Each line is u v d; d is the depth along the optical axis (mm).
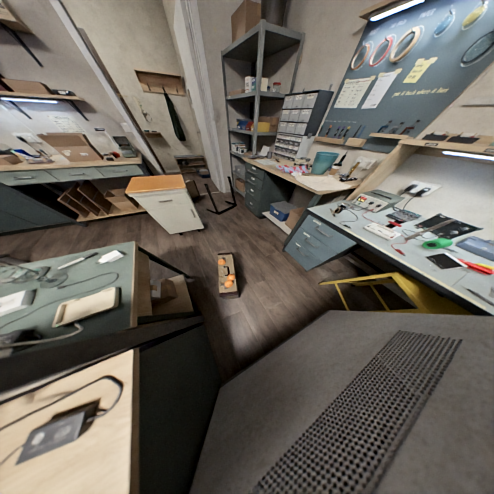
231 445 340
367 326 543
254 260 1391
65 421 238
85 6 1551
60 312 366
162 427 316
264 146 1578
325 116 1026
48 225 1614
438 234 660
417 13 563
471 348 285
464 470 163
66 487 209
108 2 1577
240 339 890
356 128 894
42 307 388
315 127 1084
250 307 1043
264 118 1369
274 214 1685
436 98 612
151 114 2464
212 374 687
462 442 182
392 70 676
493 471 154
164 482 266
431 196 763
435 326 383
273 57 1156
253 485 245
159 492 251
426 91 625
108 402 271
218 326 941
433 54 573
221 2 1023
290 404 370
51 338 337
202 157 3198
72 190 1434
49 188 1576
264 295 1118
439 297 557
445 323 376
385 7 587
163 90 2248
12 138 1189
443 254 528
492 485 147
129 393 281
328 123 1018
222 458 320
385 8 588
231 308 1033
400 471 184
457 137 529
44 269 468
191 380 504
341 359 438
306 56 958
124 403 271
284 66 1113
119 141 1460
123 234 1617
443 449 184
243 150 1752
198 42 1125
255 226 1832
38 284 439
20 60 932
